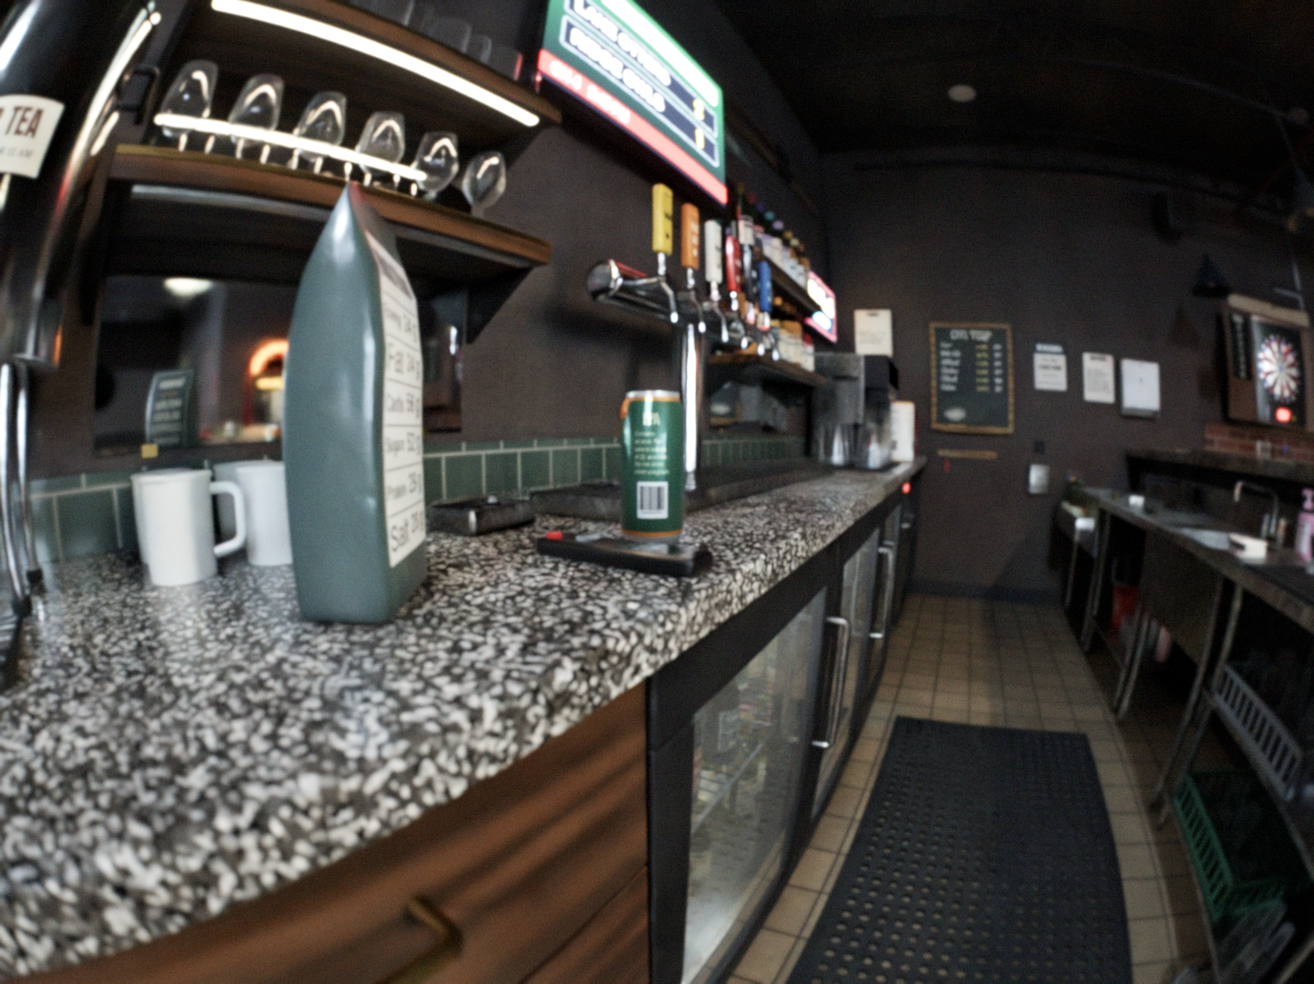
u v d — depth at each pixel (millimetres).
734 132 1996
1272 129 875
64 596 254
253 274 584
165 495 329
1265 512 994
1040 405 2863
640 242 1461
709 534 639
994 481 3082
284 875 129
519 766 264
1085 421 2709
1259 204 1420
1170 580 1164
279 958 123
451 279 920
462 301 951
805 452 2977
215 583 361
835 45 2021
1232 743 978
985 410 3050
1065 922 700
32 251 157
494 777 247
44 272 182
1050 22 1266
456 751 210
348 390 285
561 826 296
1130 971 457
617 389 1428
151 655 209
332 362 281
